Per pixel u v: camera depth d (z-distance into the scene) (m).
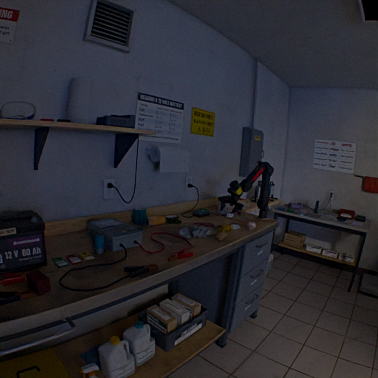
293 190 3.388
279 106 3.066
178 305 1.547
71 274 0.835
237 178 2.501
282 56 2.245
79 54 1.119
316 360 1.414
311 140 3.157
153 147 1.547
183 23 1.607
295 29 1.634
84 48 1.130
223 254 1.366
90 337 1.351
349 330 1.705
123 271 0.920
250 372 1.359
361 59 1.832
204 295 1.754
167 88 1.623
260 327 1.854
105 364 1.011
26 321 0.549
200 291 1.777
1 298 0.594
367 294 2.264
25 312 0.568
